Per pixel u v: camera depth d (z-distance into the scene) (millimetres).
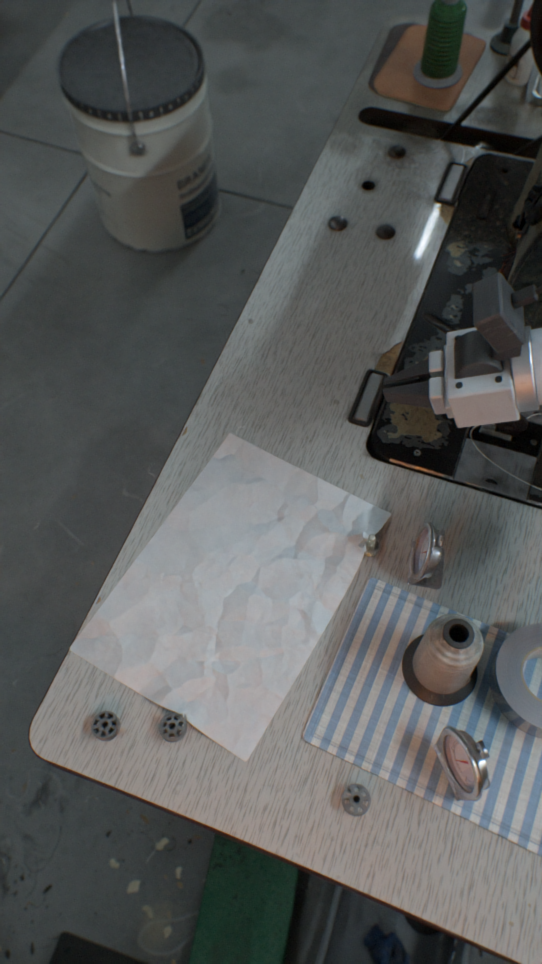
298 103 2354
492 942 668
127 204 1958
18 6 2598
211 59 2459
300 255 1044
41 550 1682
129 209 1971
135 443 1805
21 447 1807
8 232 2133
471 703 756
